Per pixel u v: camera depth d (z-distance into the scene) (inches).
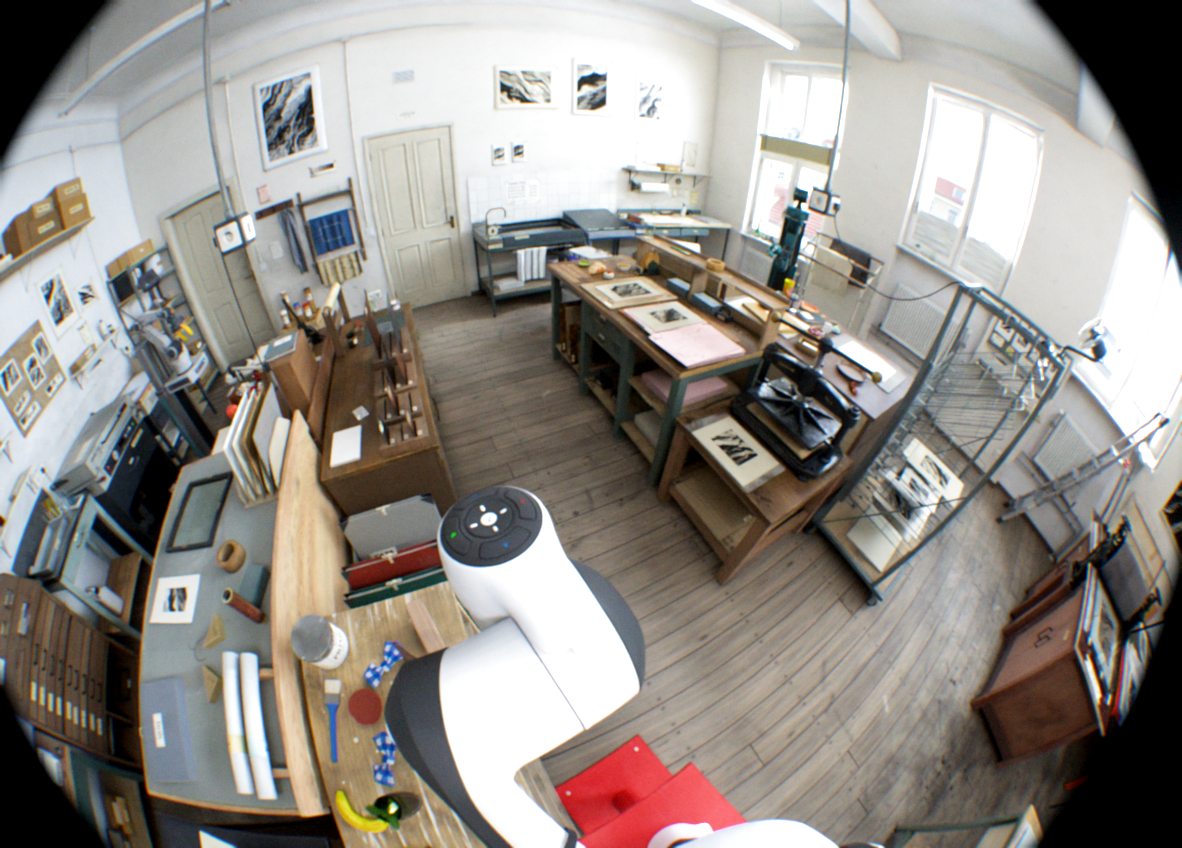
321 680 25.77
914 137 70.38
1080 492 39.07
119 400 52.06
